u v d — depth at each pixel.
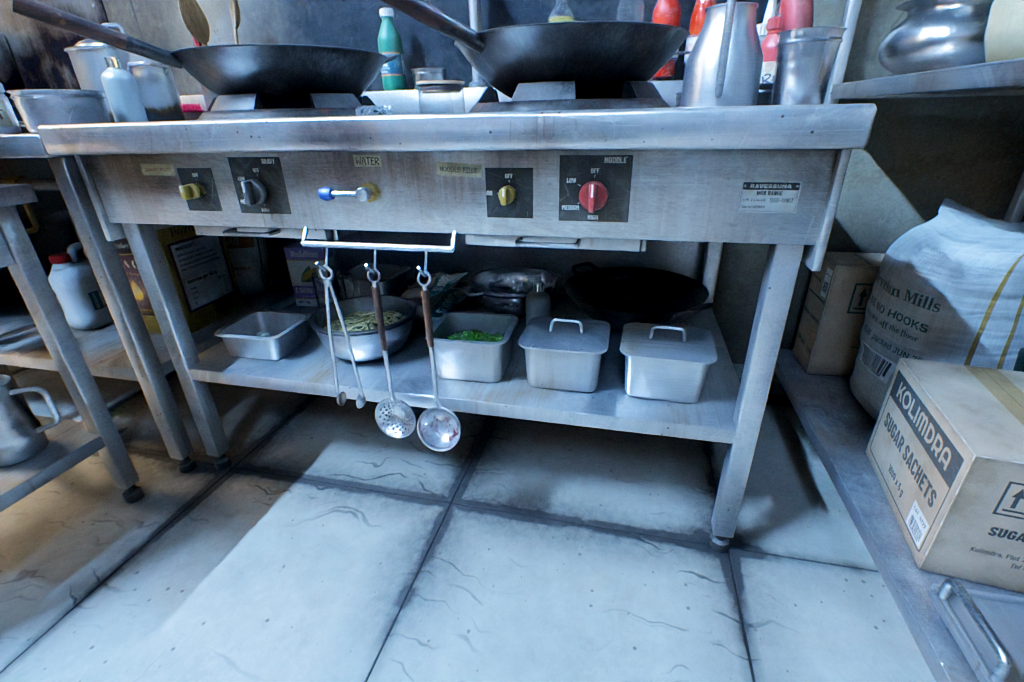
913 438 0.791
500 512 1.075
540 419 0.925
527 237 0.813
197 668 0.779
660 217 0.702
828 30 0.576
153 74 1.120
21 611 0.876
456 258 1.529
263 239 1.533
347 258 1.622
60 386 1.636
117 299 1.008
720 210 0.679
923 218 1.205
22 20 1.537
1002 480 0.630
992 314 0.854
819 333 1.216
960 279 0.853
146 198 0.898
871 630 0.812
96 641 0.822
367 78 0.968
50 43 1.549
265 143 0.737
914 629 0.657
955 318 0.880
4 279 1.620
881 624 0.821
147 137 0.780
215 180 0.847
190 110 1.331
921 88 0.745
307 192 0.816
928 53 0.869
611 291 1.363
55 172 0.903
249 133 0.736
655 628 0.825
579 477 1.173
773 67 0.756
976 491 0.647
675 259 1.374
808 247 0.695
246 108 0.857
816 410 1.114
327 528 1.043
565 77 0.744
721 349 1.123
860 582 0.895
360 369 1.071
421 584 0.913
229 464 1.235
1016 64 0.558
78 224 0.944
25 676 0.771
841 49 1.067
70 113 0.916
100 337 1.264
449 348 0.980
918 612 0.662
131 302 1.036
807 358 1.267
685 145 0.607
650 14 1.156
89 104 0.937
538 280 1.141
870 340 1.064
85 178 0.899
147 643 0.818
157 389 1.111
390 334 1.055
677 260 1.373
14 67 1.601
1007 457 0.623
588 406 0.916
